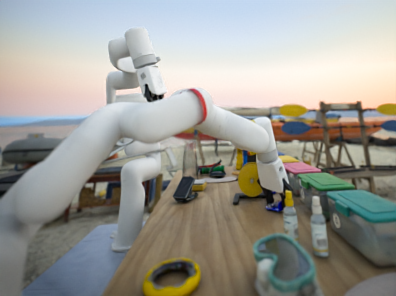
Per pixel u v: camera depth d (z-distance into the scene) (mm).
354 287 431
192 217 770
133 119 465
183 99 524
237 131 652
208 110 564
